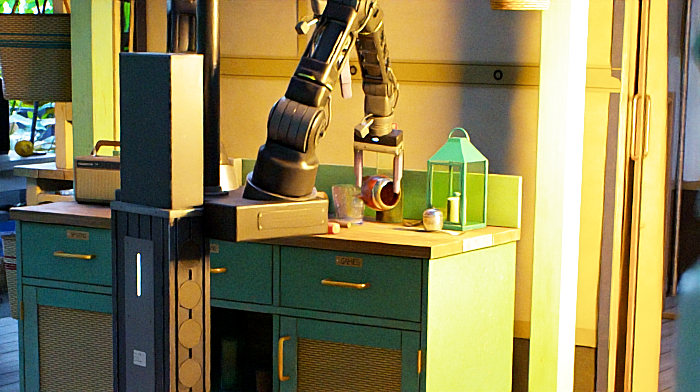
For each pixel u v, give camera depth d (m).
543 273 4.617
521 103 4.779
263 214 3.918
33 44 5.424
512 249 4.566
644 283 4.906
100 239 4.750
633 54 4.747
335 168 4.818
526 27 4.725
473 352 4.458
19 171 5.688
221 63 5.276
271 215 3.932
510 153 4.820
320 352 4.438
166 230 3.917
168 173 3.910
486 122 4.840
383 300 4.307
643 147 4.766
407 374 4.306
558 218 4.568
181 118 3.899
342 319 4.380
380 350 4.343
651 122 4.819
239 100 5.263
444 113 4.910
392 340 4.313
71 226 4.797
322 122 3.943
